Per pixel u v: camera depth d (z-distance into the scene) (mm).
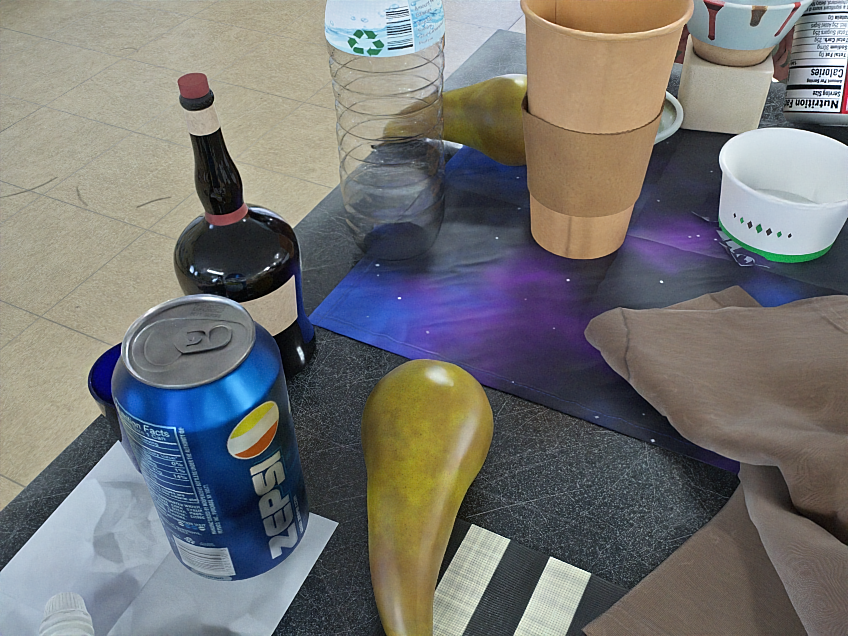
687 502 402
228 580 368
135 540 394
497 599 366
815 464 365
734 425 408
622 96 450
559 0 492
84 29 2564
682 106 634
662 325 476
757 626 350
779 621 353
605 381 459
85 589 376
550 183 501
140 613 367
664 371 441
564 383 458
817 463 365
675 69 719
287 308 438
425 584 345
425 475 359
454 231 559
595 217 510
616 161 479
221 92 2257
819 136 545
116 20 2606
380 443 370
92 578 380
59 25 2589
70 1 2720
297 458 361
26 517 405
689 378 437
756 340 465
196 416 302
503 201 582
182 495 328
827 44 586
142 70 2359
